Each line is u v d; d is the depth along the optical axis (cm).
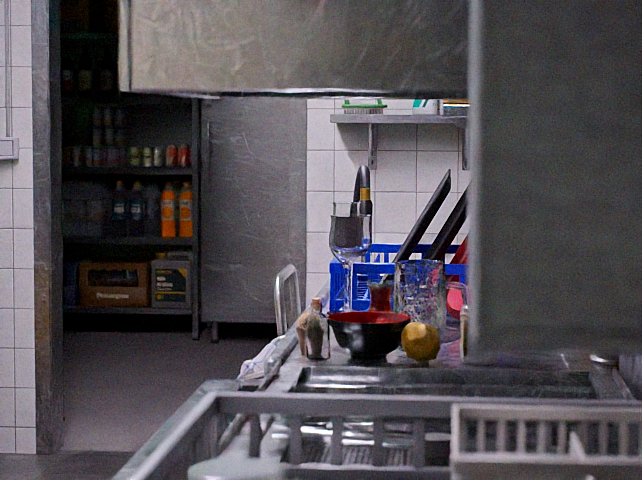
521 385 234.6
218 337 868.5
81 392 692.5
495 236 73.6
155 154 882.3
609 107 72.7
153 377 733.5
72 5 855.6
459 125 380.8
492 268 73.8
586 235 73.3
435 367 239.1
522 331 74.0
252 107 820.9
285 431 209.7
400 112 543.5
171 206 865.4
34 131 554.7
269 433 221.8
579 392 231.0
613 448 212.8
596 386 223.5
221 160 824.8
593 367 239.9
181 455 139.6
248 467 121.6
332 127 546.1
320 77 167.3
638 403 156.9
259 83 168.0
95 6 869.8
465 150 540.4
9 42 554.0
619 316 73.4
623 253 73.2
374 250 355.8
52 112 558.7
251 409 160.4
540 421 132.1
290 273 394.6
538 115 73.0
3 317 562.7
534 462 111.6
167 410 650.9
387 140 544.8
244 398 160.4
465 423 158.7
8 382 564.5
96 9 872.2
